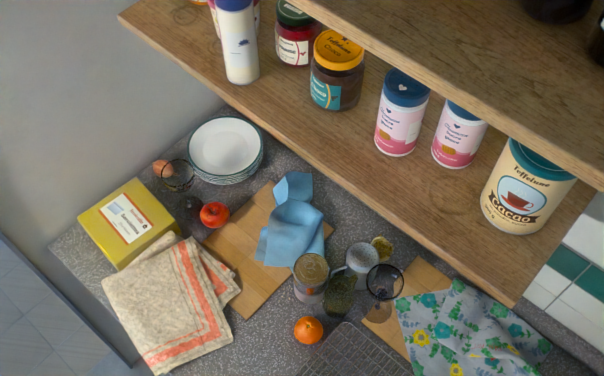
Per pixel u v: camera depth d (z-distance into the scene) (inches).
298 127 35.36
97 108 47.24
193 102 56.93
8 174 44.03
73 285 59.36
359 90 35.08
